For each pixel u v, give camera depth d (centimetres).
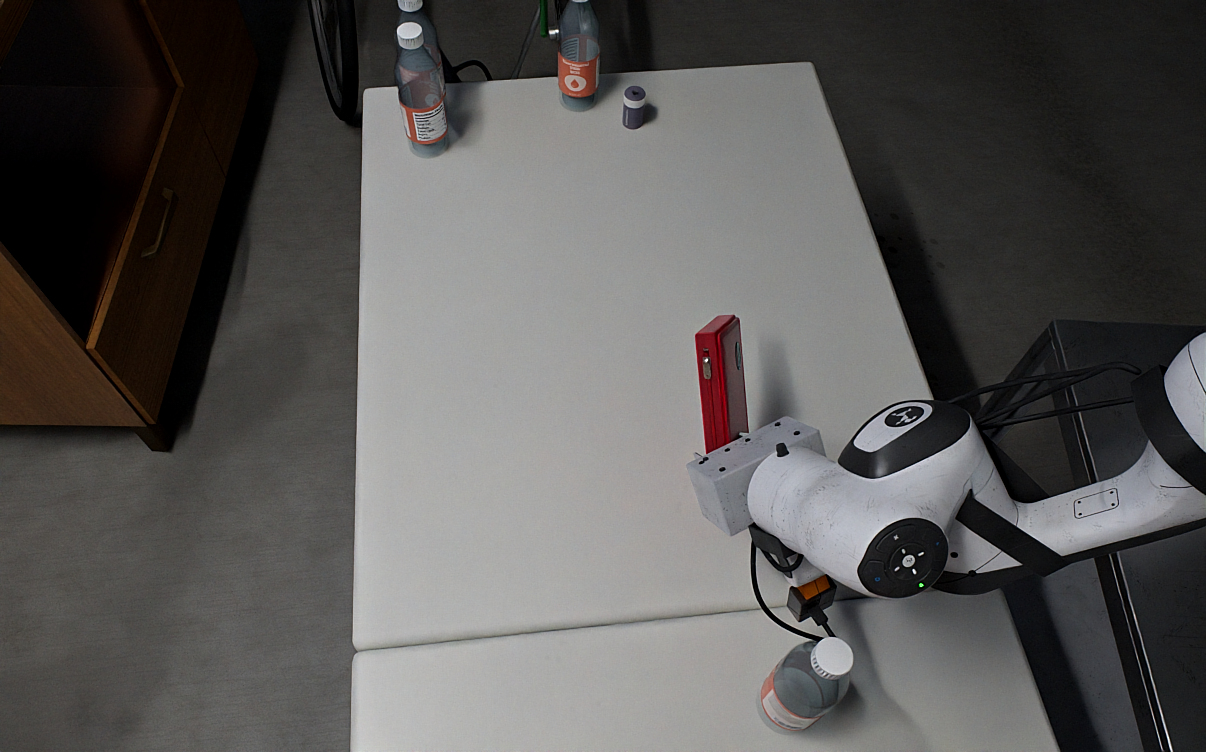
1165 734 96.6
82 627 173.2
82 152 179.3
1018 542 72.8
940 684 98.0
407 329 120.6
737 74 147.8
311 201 230.0
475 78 254.7
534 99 143.9
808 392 116.7
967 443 71.5
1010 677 98.5
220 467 191.2
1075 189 237.0
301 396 200.4
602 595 102.4
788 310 123.4
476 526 106.4
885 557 67.3
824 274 126.7
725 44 264.2
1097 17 273.8
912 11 273.6
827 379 117.8
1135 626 102.7
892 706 96.7
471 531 106.0
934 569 69.0
